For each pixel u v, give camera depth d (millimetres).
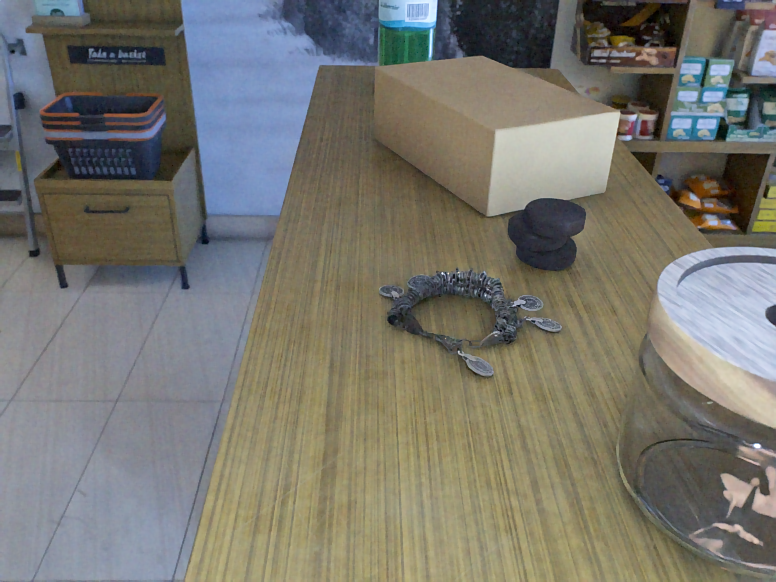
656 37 2486
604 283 475
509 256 504
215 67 2699
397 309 427
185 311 2557
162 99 2534
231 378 2238
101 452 1949
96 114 2573
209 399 2149
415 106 618
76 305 2574
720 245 2797
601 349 410
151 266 2829
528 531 298
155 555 1669
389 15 793
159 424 2050
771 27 2410
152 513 1774
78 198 2488
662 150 2591
